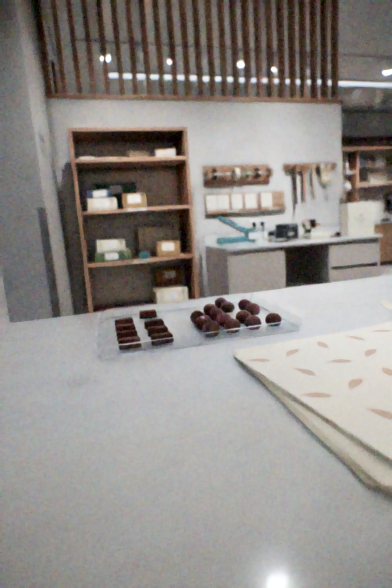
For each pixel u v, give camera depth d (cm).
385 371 44.4
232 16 290.2
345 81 529.1
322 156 326.9
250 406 39.7
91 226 281.2
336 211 339.2
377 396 38.6
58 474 30.6
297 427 35.1
